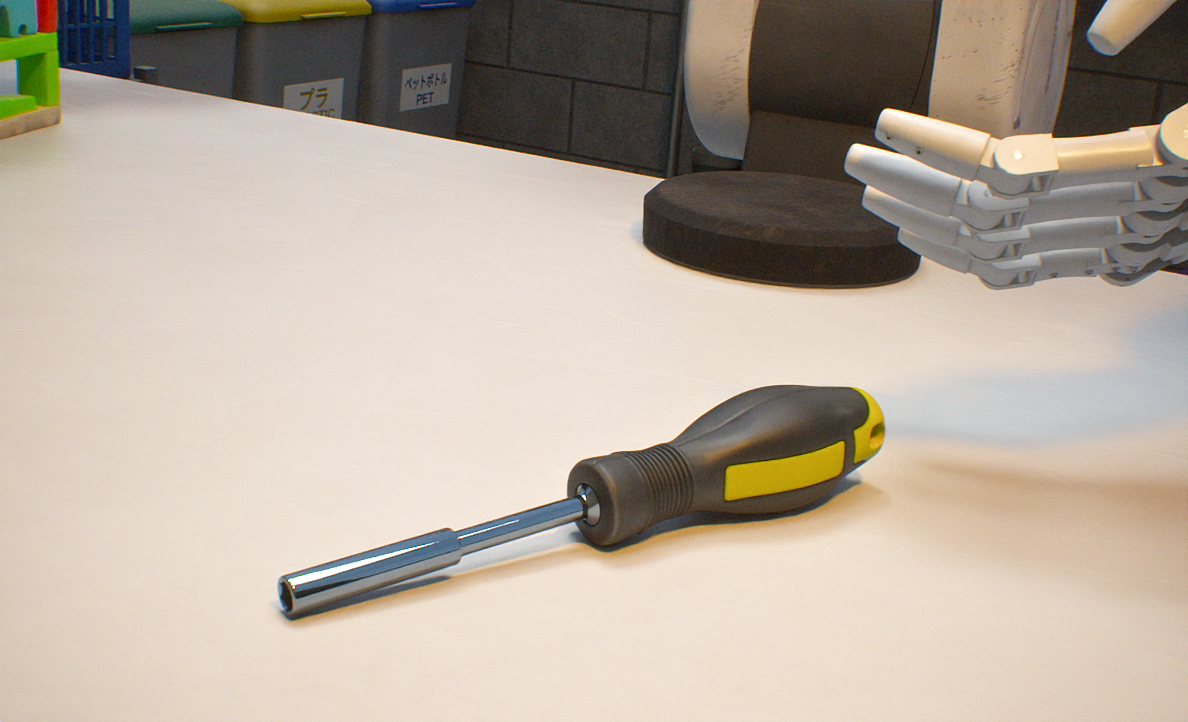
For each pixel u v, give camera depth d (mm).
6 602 353
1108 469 486
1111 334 632
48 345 521
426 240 692
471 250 681
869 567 406
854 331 608
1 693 318
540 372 533
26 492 410
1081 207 432
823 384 544
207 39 3095
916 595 392
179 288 595
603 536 400
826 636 368
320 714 319
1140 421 532
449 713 323
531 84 3998
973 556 417
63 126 872
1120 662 367
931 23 861
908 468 474
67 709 314
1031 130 913
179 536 392
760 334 595
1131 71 3253
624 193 816
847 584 395
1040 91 912
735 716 331
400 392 504
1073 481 474
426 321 579
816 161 909
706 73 926
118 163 793
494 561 392
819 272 660
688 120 3797
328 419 476
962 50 851
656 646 357
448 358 540
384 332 562
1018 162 412
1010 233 448
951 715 338
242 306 579
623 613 371
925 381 556
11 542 382
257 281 611
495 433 476
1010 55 842
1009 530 435
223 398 487
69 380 491
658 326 595
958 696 346
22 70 865
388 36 3604
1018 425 519
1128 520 449
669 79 3799
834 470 432
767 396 432
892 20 871
